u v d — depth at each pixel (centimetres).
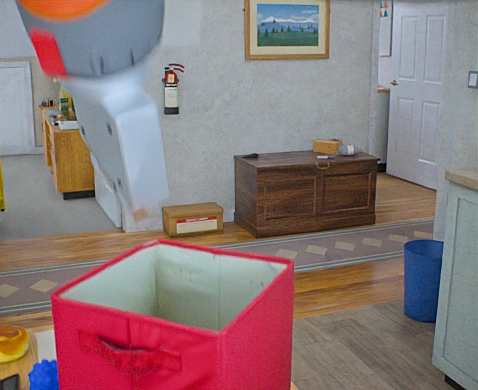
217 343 73.6
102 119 46.5
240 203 458.4
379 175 633.2
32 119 743.0
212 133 453.7
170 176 449.9
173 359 77.0
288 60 461.7
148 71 46.7
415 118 584.6
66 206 516.5
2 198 497.8
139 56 42.6
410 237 434.1
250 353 82.5
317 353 274.5
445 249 231.0
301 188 437.1
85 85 44.1
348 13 470.4
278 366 94.7
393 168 625.2
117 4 38.6
